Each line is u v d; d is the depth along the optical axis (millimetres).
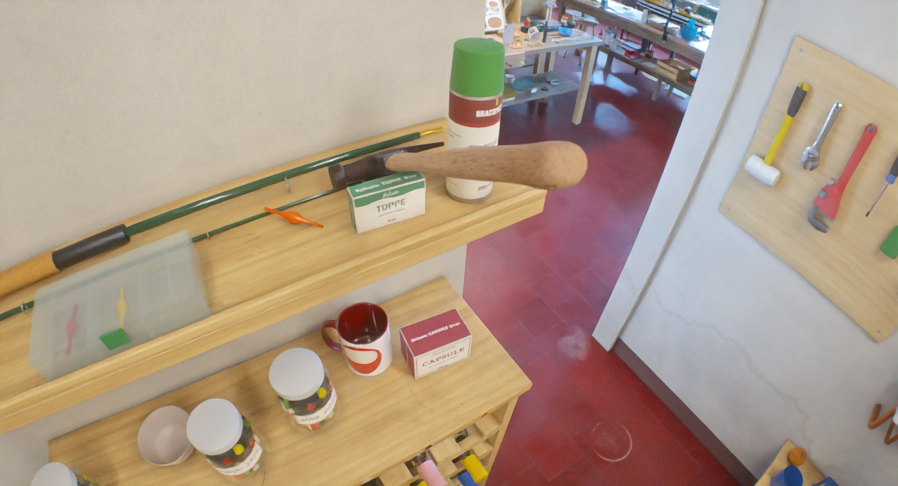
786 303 1184
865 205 867
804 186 1017
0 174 314
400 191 421
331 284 383
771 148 1043
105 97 349
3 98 281
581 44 3126
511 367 711
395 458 589
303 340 730
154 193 442
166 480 522
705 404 1619
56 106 321
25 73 284
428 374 695
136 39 337
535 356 2038
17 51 269
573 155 213
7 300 331
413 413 644
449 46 549
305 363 561
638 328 1861
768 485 1152
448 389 678
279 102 470
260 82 442
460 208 466
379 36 487
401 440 611
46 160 341
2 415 243
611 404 1850
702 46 3582
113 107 360
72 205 385
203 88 408
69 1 277
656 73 4108
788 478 1143
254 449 517
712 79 1151
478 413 649
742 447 1483
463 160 288
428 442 610
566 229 2722
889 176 762
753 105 1090
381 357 666
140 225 402
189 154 442
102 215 415
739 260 1307
